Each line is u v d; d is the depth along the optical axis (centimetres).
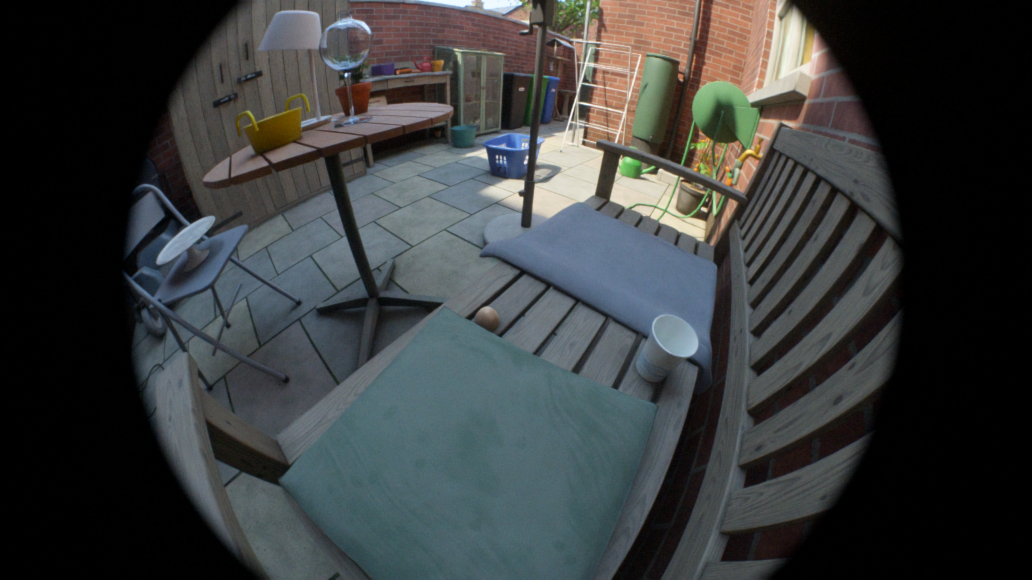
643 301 51.2
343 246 134.5
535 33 360.8
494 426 24.9
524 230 136.3
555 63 445.6
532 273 56.4
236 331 83.5
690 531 16.4
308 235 142.4
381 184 200.8
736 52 152.1
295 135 43.0
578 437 24.6
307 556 34.0
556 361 41.9
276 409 64.4
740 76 164.7
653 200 206.5
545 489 20.6
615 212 83.2
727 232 68.8
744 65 154.9
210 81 71.1
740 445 19.9
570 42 438.5
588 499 20.2
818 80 26.3
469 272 123.4
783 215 35.7
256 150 38.3
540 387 29.3
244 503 37.4
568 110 538.8
